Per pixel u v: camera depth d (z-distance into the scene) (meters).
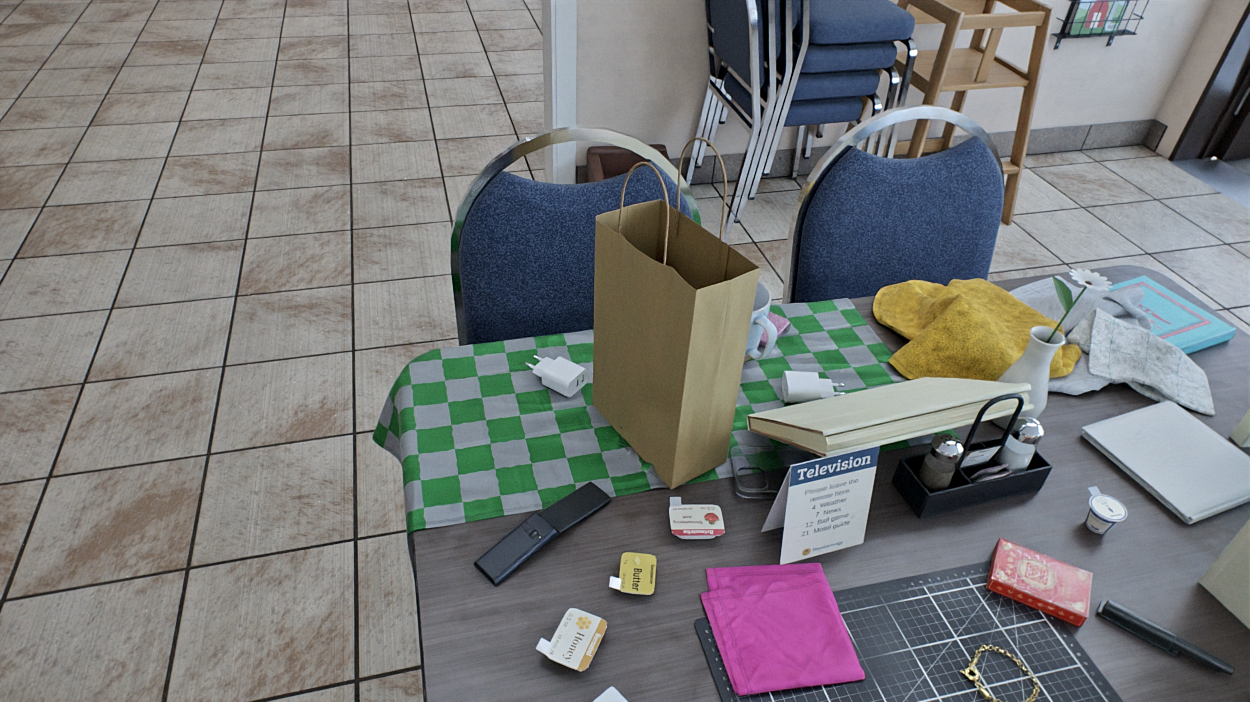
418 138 3.342
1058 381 1.096
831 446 0.839
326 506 1.843
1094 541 0.899
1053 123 3.386
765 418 0.957
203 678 1.520
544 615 0.798
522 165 3.194
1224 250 2.895
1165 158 3.476
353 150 3.231
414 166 3.148
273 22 4.360
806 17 2.348
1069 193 3.194
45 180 2.938
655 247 0.936
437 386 1.050
